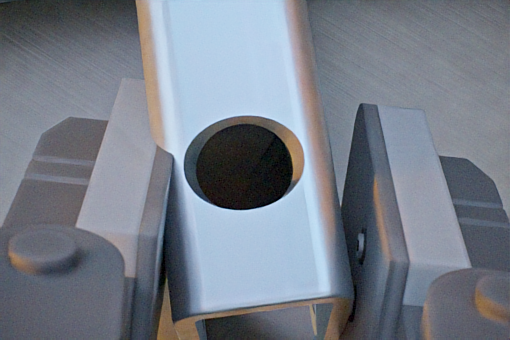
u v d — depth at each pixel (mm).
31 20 156
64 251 87
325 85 153
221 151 150
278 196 148
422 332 90
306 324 143
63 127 122
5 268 87
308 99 112
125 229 96
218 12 114
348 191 131
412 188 109
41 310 83
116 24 156
